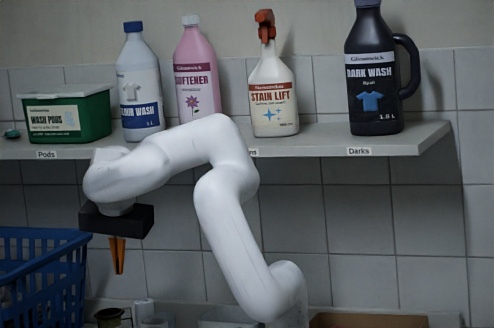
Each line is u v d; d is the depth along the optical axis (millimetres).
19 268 2579
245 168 2263
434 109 2624
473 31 2564
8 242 2936
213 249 2199
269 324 2298
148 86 2671
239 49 2773
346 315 2706
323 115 2723
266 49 2581
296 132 2598
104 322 2669
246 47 2766
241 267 2177
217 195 2173
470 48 2567
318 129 2644
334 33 2680
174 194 2907
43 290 2682
